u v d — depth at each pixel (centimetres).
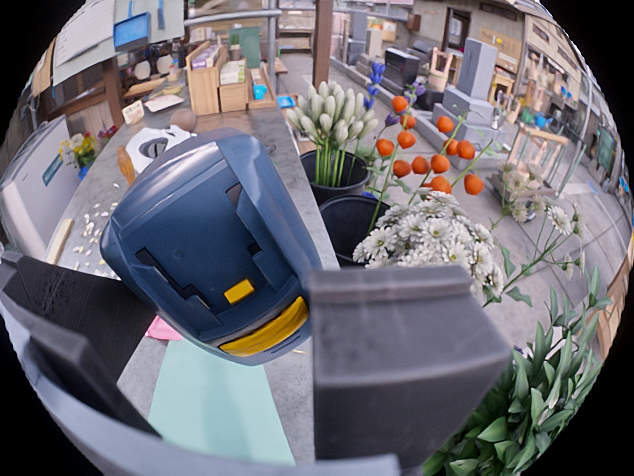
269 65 157.9
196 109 80.8
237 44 106.4
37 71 75.8
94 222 45.4
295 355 31.3
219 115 82.1
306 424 25.2
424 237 29.9
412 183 209.5
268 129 73.9
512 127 369.3
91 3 68.7
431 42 553.6
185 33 361.9
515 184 42.6
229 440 23.0
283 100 161.8
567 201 220.3
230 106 83.4
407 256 29.8
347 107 64.7
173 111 87.3
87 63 107.9
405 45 657.2
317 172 81.8
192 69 72.8
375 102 348.1
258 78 107.7
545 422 12.0
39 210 103.6
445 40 509.8
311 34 594.2
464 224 33.7
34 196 97.6
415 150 251.5
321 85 69.0
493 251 160.7
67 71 102.5
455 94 226.5
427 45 497.9
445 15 460.7
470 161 227.6
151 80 175.4
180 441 21.8
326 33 162.4
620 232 194.0
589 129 376.7
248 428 24.3
